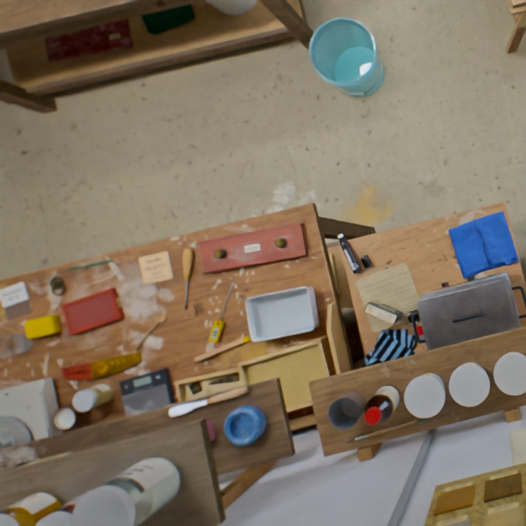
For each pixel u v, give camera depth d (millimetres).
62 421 1664
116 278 1740
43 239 2664
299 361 1666
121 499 859
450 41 2672
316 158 2658
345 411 1228
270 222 1739
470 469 1007
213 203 2657
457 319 1494
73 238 2661
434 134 2653
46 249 2661
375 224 2638
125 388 1699
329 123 2665
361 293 1770
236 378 1711
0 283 1745
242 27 2530
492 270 1769
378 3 2688
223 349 1703
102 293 1718
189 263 1720
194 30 2533
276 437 1311
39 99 2597
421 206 2638
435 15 2680
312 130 2665
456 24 2676
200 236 1741
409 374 1232
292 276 1730
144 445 998
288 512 1036
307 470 1259
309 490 1123
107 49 2515
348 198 2646
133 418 1319
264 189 2656
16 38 2061
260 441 1311
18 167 2682
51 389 1701
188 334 1727
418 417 1228
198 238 1741
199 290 1733
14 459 1320
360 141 2658
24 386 1681
